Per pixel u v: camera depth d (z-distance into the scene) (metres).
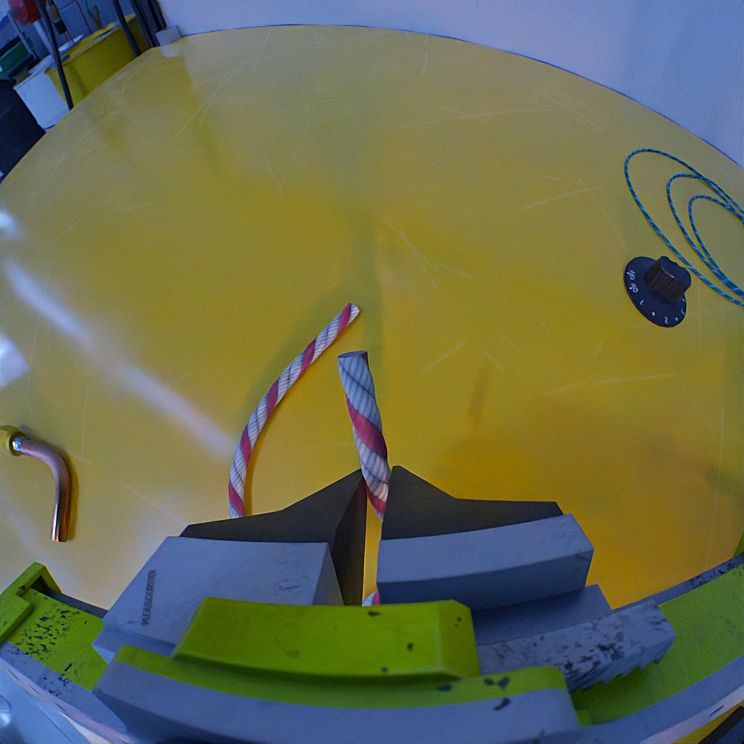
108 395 0.221
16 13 0.321
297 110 0.321
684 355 0.204
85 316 0.247
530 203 0.256
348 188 0.270
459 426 0.200
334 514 0.081
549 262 0.235
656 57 0.255
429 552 0.058
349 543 0.083
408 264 0.240
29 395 0.226
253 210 0.269
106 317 0.245
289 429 0.206
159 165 0.310
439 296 0.230
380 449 0.109
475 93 0.320
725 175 0.279
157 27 0.476
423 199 0.261
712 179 0.274
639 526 0.169
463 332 0.220
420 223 0.252
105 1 0.637
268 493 0.193
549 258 0.236
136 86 0.423
